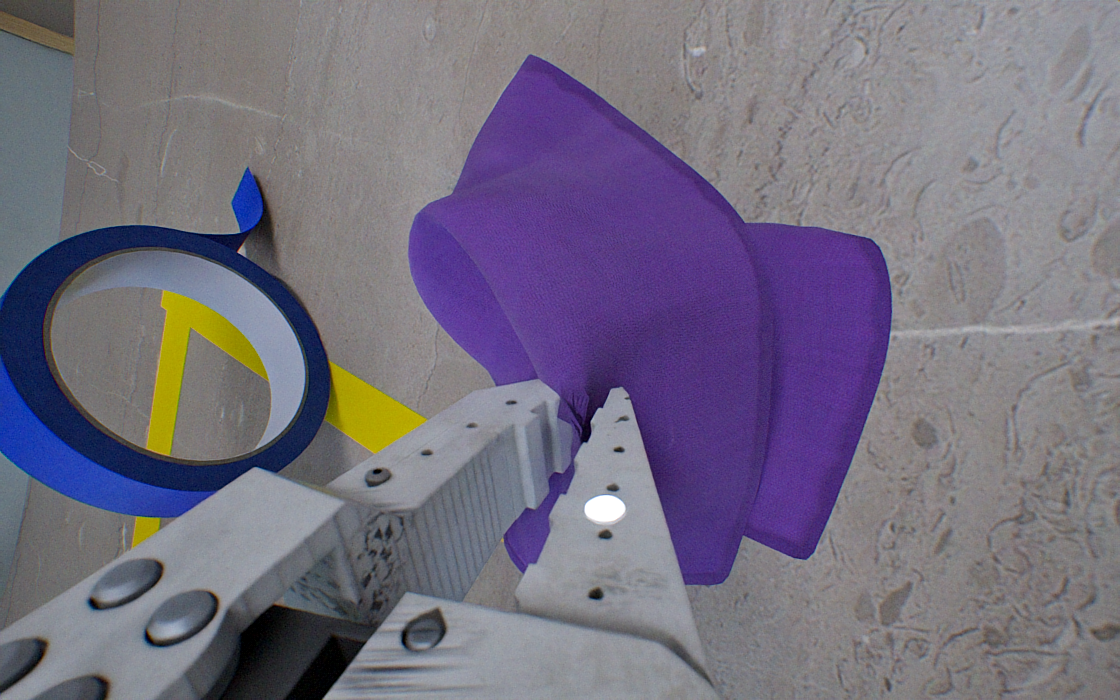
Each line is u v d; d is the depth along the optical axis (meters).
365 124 0.233
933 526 0.141
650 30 0.173
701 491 0.146
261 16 0.265
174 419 0.313
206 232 0.292
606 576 0.074
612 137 0.163
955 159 0.137
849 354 0.147
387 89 0.227
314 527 0.071
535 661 0.057
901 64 0.142
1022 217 0.131
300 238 0.256
